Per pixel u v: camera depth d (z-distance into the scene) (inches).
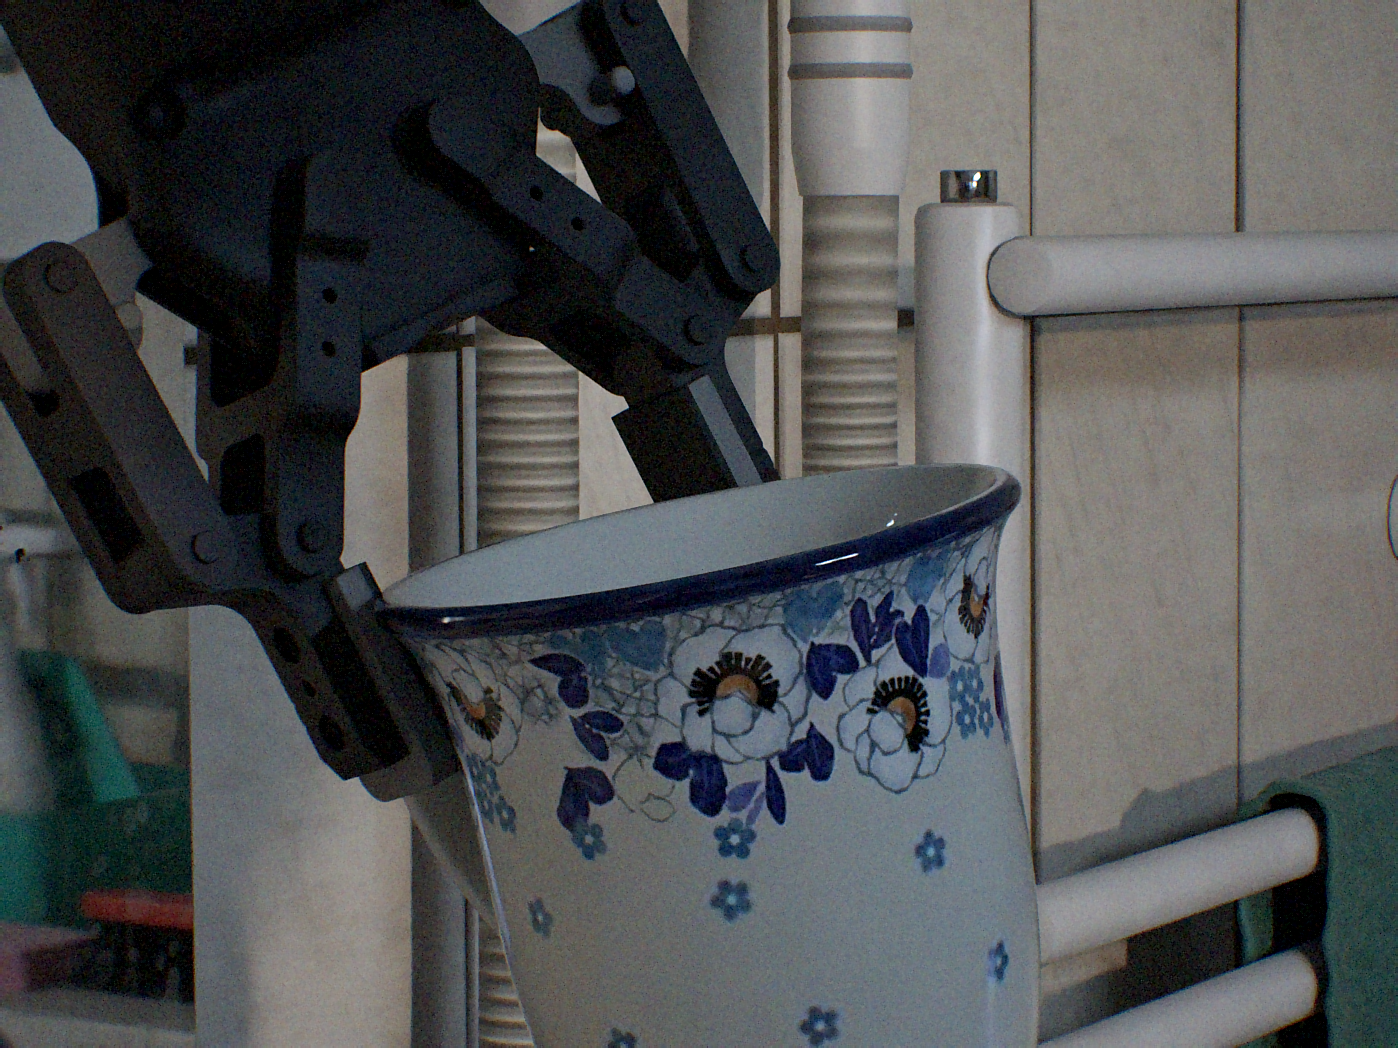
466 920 41.48
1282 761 58.41
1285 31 57.68
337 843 39.51
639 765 24.19
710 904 24.27
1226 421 56.42
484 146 26.67
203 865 37.77
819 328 41.91
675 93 28.02
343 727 25.89
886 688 24.34
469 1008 41.53
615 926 24.51
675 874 24.28
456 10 27.18
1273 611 57.96
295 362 25.65
